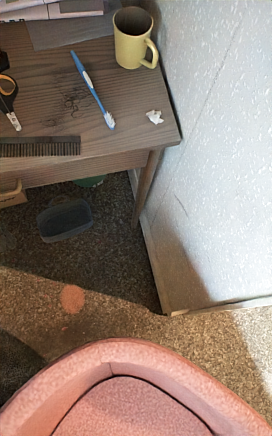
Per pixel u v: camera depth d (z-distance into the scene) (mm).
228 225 570
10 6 689
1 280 1295
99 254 1348
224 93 494
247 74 425
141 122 686
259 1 371
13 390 1192
